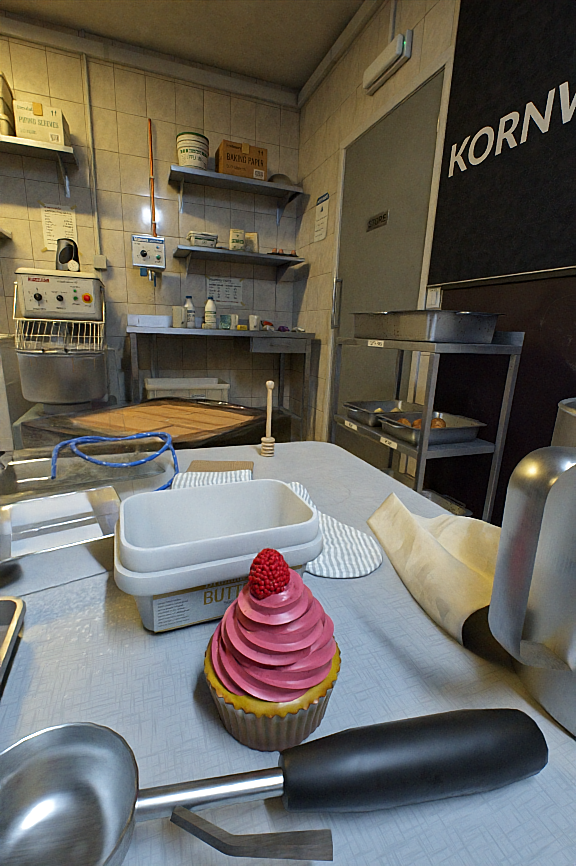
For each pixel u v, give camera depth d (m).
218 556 0.224
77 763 0.154
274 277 3.392
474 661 0.227
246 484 0.307
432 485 1.926
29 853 0.136
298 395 3.494
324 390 3.002
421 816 0.153
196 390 2.882
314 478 0.500
